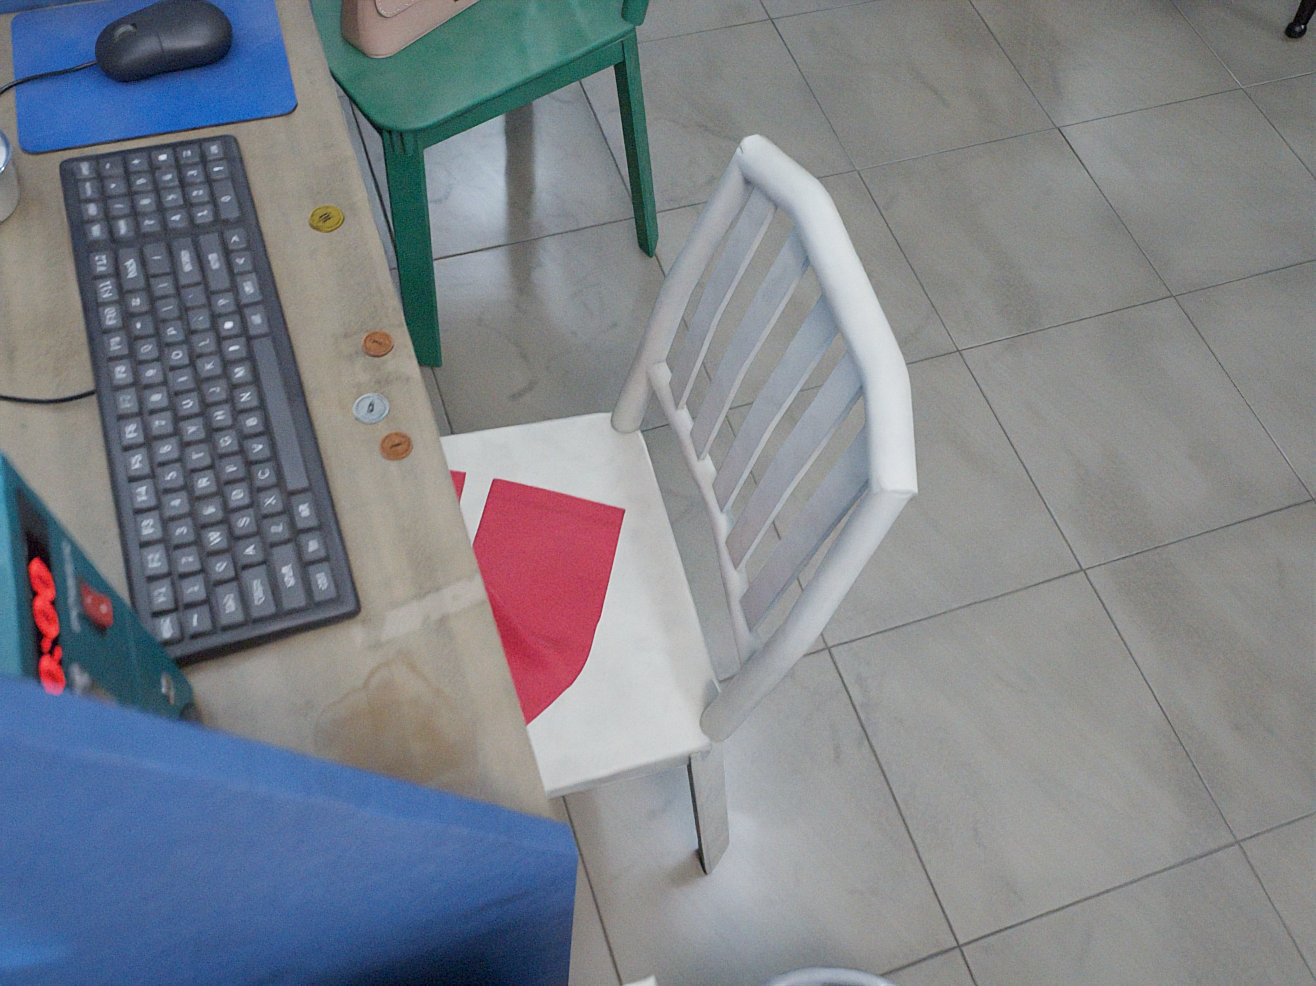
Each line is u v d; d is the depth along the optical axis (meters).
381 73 1.410
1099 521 1.673
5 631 0.429
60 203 0.887
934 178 1.986
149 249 0.841
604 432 1.180
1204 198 2.003
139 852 0.384
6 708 0.283
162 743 0.334
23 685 0.292
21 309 0.837
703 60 2.093
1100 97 2.113
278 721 0.702
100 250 0.843
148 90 0.945
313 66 0.976
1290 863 1.448
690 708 1.041
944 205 1.957
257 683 0.712
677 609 1.088
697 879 1.393
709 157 1.977
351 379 0.825
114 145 0.919
